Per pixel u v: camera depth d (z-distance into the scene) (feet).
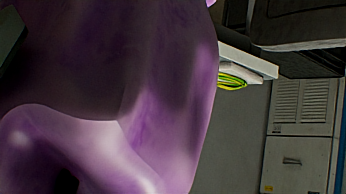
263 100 16.093
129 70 0.470
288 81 15.613
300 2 4.185
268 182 15.576
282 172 15.193
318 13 3.988
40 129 0.481
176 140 0.501
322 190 13.914
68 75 0.468
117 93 0.459
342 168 9.325
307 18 4.055
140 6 0.501
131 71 0.471
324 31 3.894
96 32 0.489
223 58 5.344
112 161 0.472
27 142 0.500
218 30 5.479
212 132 15.148
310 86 14.880
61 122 0.460
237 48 5.595
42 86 0.469
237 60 5.404
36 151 0.509
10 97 0.485
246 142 15.739
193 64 0.533
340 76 10.387
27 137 0.497
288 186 14.915
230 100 15.483
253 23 4.647
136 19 0.495
